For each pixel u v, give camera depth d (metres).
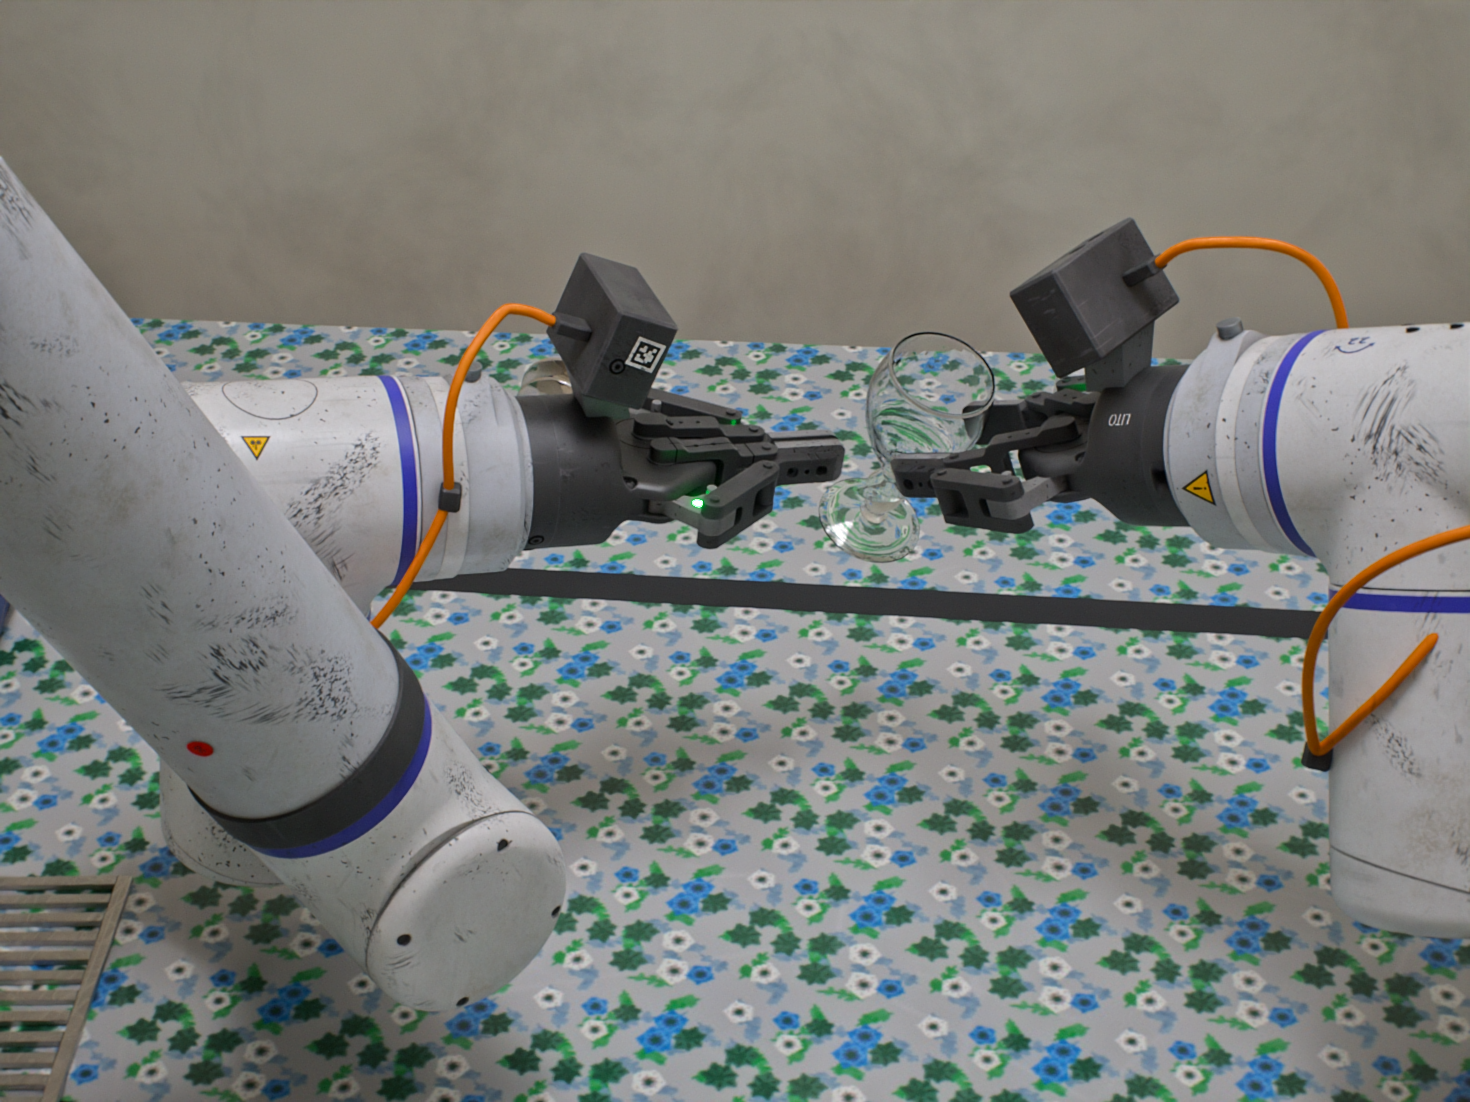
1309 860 1.183
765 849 1.201
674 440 1.099
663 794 1.241
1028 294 1.008
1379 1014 1.091
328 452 1.009
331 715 0.876
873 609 1.379
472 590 1.407
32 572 0.780
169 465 0.785
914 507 1.472
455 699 1.316
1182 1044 1.079
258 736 0.860
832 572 1.413
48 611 0.799
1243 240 0.986
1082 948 1.134
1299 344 0.958
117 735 1.296
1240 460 0.955
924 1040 1.085
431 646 1.359
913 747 1.268
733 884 1.179
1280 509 0.950
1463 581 0.891
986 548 1.430
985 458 1.074
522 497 1.045
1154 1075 1.063
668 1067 1.075
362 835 0.916
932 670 1.327
